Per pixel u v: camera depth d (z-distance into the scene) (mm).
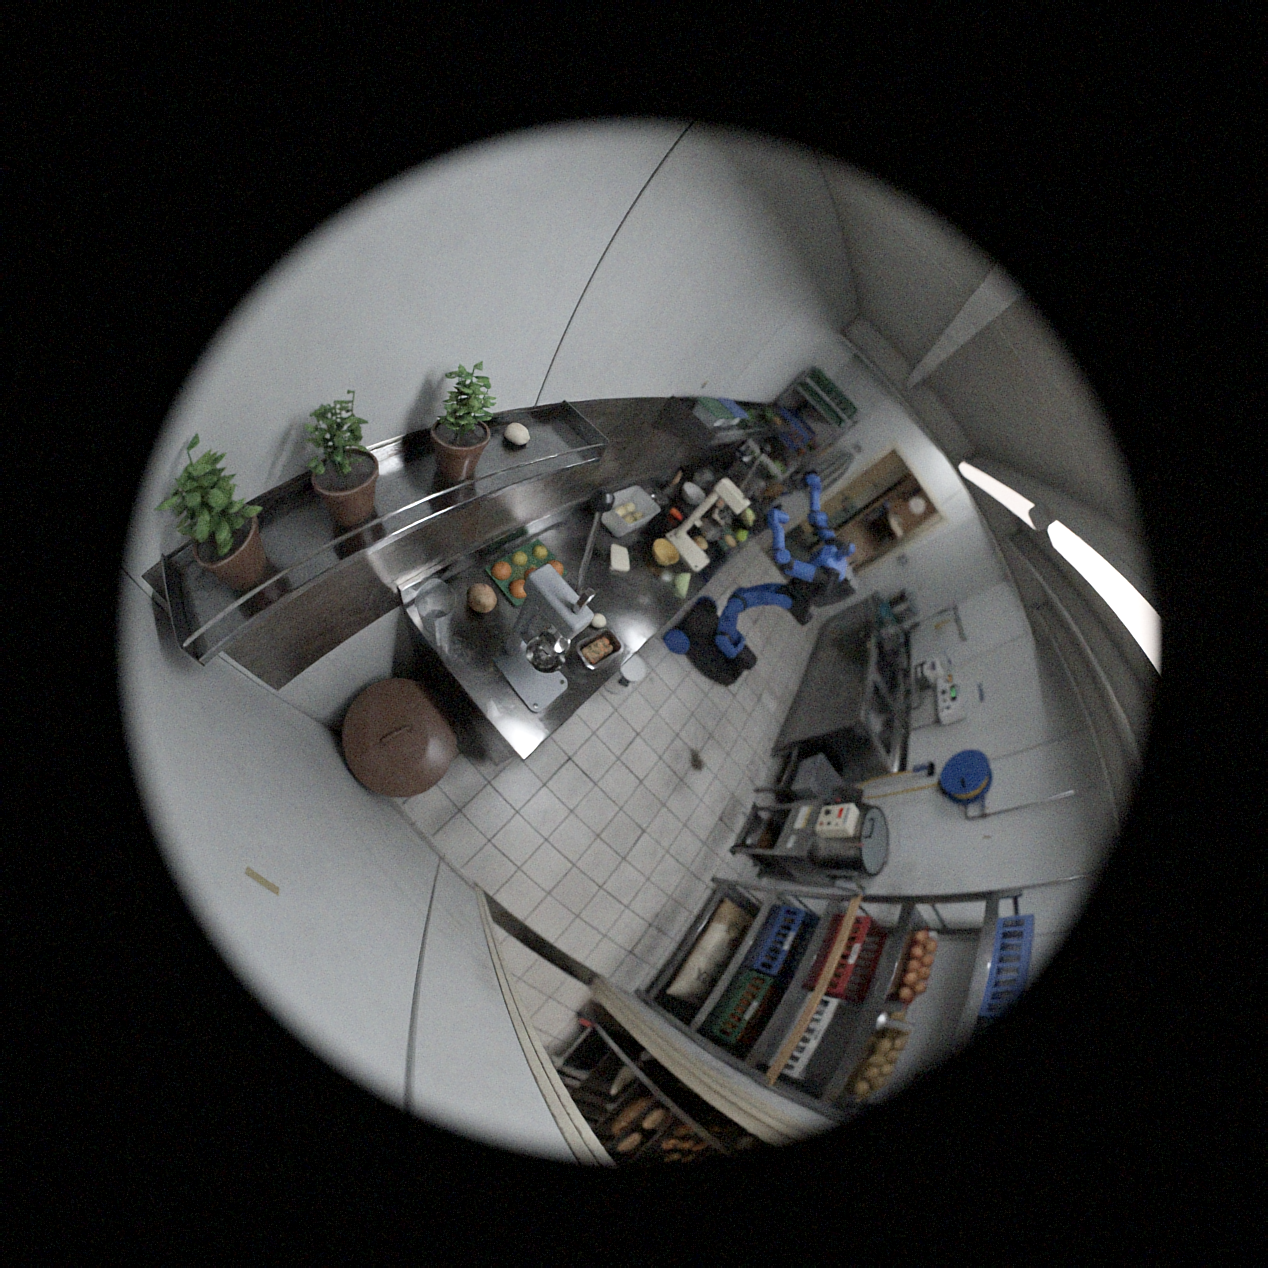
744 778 2456
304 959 159
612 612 1350
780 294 793
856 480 3586
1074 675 916
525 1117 143
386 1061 117
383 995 218
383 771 959
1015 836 918
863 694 2177
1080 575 650
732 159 224
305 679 754
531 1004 1150
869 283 773
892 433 2345
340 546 404
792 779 2292
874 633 2705
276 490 334
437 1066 159
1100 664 486
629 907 1663
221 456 184
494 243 266
